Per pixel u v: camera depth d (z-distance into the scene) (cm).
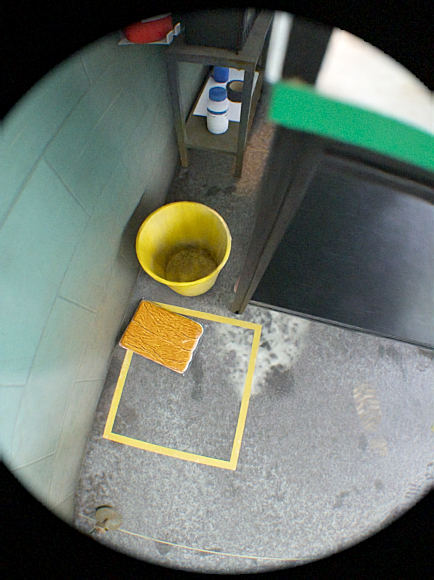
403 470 77.8
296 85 15.4
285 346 89.9
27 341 44.5
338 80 16.0
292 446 79.9
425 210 83.6
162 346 85.9
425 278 75.1
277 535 70.6
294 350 89.6
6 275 36.9
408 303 72.2
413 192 22.0
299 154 23.0
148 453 77.1
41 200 41.0
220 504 73.3
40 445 51.6
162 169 95.1
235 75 115.1
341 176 85.5
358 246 77.1
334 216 80.1
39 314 46.8
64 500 63.2
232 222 104.4
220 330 90.5
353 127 17.0
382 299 72.1
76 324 60.9
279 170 24.3
